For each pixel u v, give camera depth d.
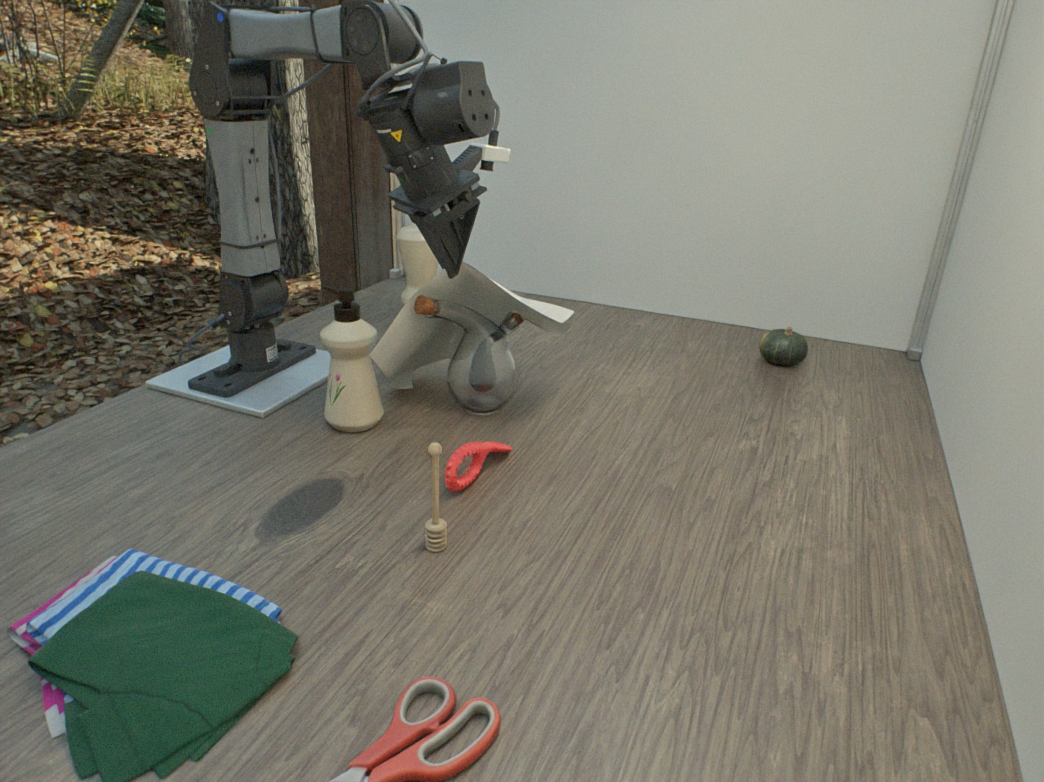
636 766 0.461
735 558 0.666
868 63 1.062
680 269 1.296
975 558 0.656
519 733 0.482
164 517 0.699
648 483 0.784
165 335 3.973
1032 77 0.785
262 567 0.635
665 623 0.584
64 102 5.049
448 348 1.017
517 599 0.606
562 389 1.010
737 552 0.674
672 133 1.214
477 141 1.363
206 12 0.786
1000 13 0.960
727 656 0.552
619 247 1.327
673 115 1.203
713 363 1.117
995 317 0.755
